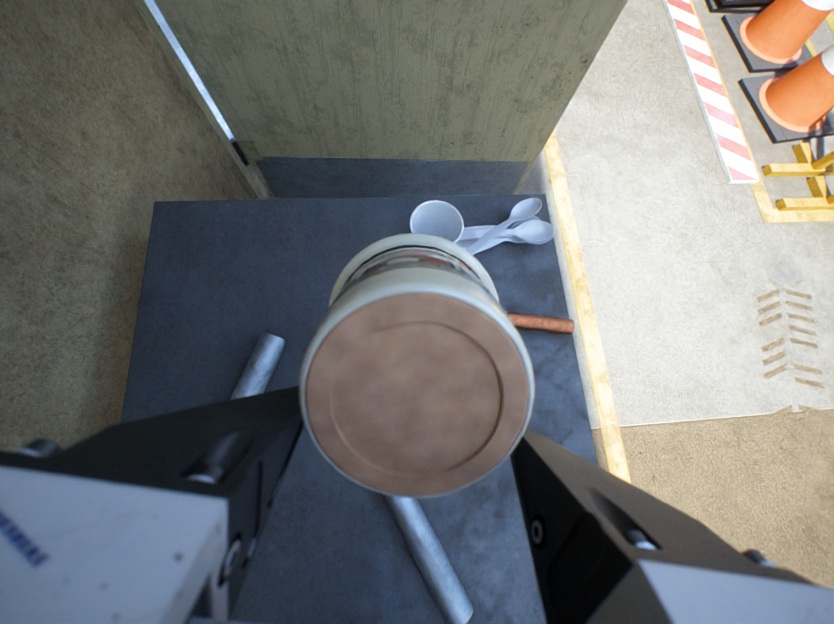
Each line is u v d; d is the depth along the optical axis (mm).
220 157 865
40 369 397
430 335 85
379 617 386
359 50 712
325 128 905
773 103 1452
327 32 676
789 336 1206
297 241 502
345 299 90
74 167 454
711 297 1226
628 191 1325
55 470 54
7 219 370
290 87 787
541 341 487
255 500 73
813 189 1381
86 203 469
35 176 402
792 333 1210
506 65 755
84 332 456
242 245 494
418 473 95
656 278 1231
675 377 1135
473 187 1171
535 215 543
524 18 665
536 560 91
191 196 726
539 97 837
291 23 658
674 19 1584
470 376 88
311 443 429
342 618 383
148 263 477
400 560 402
